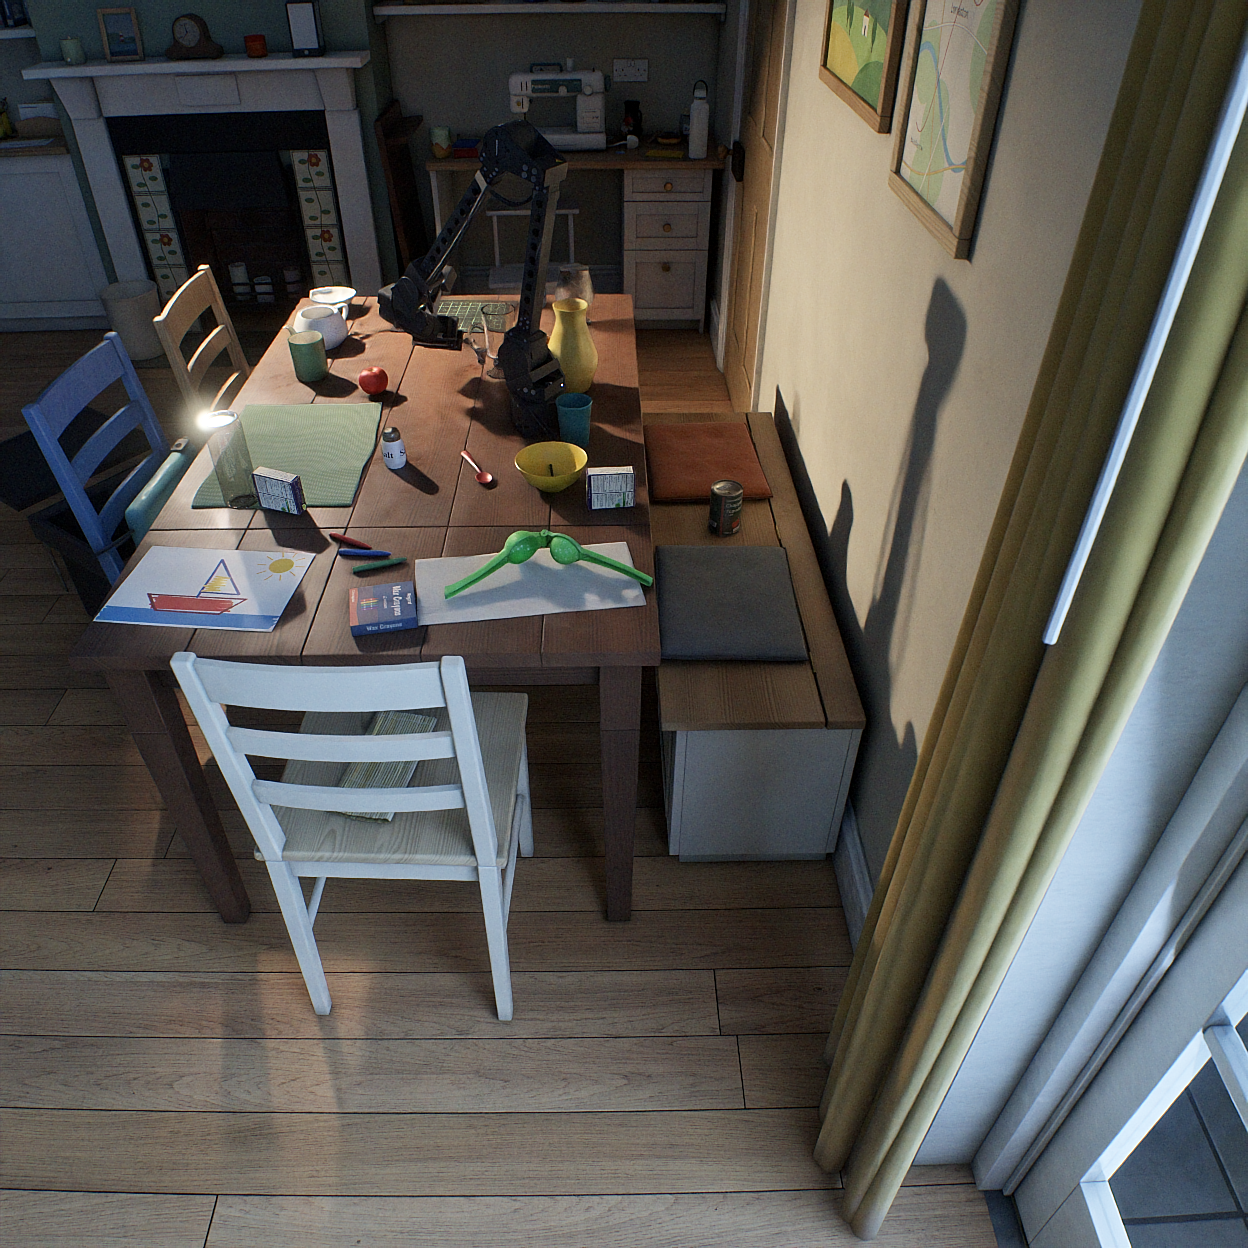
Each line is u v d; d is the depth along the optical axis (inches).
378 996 71.46
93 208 156.66
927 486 58.80
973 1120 57.83
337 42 142.45
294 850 60.13
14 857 81.05
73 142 150.07
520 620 59.23
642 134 164.51
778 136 102.18
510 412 81.01
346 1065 67.26
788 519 90.01
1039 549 30.61
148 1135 63.15
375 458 74.91
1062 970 47.18
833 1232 58.83
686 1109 65.02
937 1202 60.12
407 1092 65.81
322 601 60.68
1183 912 41.23
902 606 64.07
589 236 175.37
